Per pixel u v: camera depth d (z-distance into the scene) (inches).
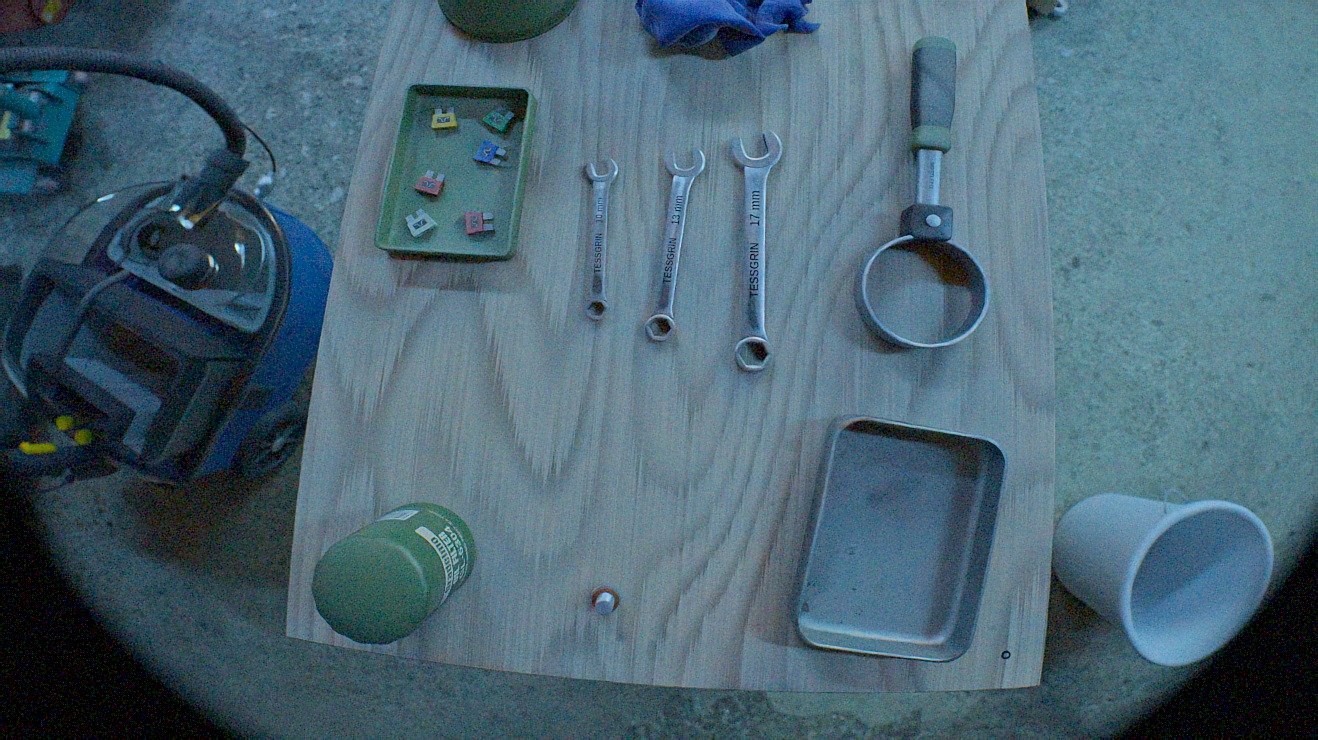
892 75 19.73
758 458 16.96
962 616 15.35
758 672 15.55
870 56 19.90
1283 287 45.87
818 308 17.95
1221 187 48.02
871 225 18.53
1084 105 49.84
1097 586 34.60
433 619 15.93
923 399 17.29
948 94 18.49
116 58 26.31
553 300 18.07
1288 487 41.86
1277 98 50.05
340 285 18.23
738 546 16.39
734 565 16.27
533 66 19.91
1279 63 50.94
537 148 19.22
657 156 19.13
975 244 18.36
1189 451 42.94
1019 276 18.11
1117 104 49.86
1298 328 45.01
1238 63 50.89
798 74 19.76
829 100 19.53
